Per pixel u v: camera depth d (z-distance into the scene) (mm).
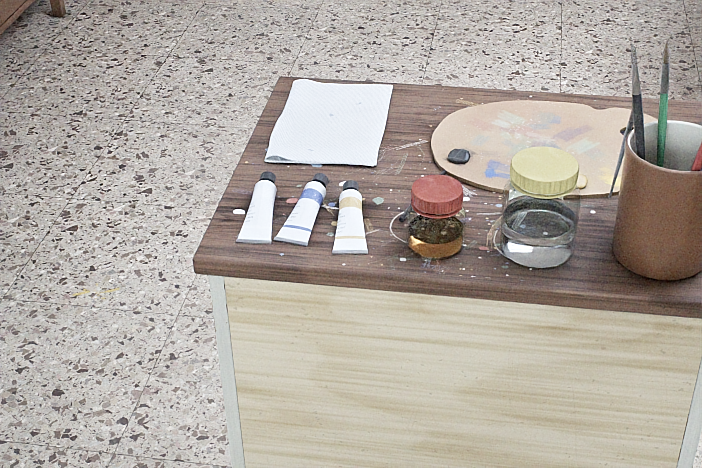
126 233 2538
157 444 1984
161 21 3520
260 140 1309
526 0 3601
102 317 2286
